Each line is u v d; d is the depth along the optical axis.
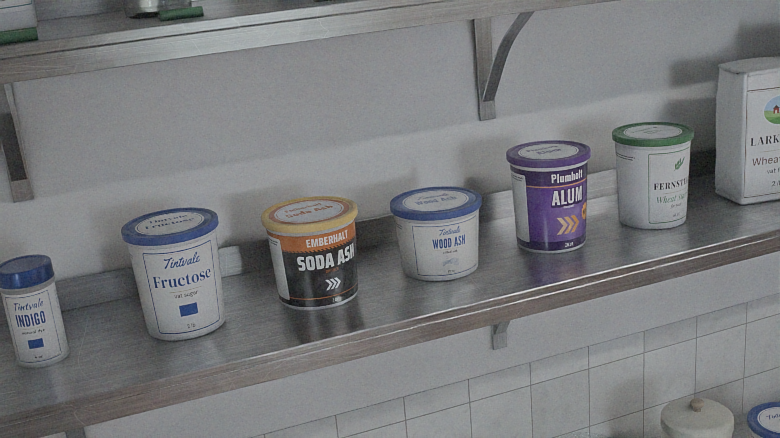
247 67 1.189
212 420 1.302
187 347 1.046
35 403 0.947
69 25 0.978
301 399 1.344
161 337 1.068
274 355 1.019
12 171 1.101
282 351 1.021
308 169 1.255
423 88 1.285
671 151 1.238
